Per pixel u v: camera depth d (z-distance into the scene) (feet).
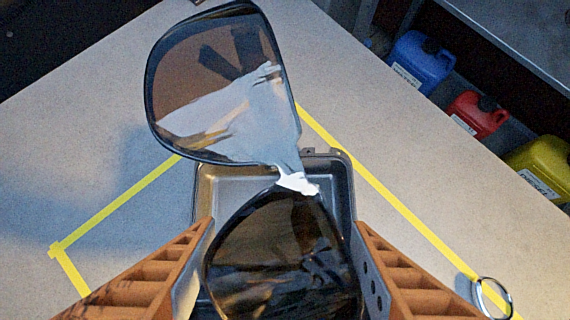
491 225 1.864
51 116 2.072
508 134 4.687
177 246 0.375
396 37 5.281
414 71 4.181
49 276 1.751
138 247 1.806
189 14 2.358
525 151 3.846
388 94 2.149
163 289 0.294
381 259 0.359
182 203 1.891
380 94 2.148
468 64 4.847
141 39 2.279
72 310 0.263
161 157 1.985
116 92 2.135
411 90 2.160
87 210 1.872
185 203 1.891
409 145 2.027
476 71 4.822
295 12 2.373
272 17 2.355
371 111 2.105
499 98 4.834
